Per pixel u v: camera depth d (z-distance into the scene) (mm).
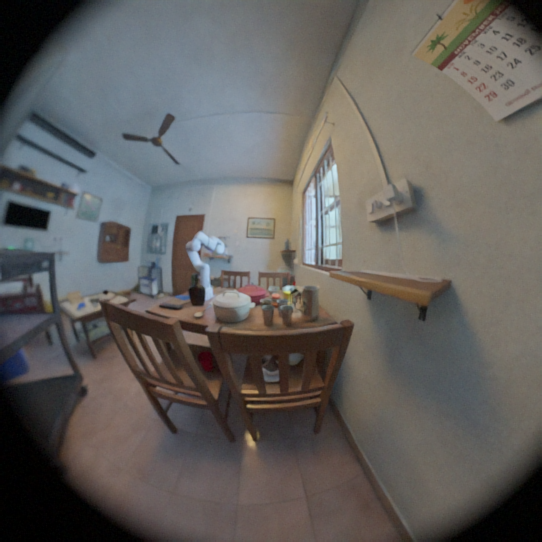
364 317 431
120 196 974
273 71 469
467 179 85
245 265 2425
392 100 178
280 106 919
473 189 78
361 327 435
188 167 1719
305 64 401
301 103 878
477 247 85
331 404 449
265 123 1170
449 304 133
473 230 93
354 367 402
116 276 1006
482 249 75
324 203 1161
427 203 200
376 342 333
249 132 1293
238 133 1274
